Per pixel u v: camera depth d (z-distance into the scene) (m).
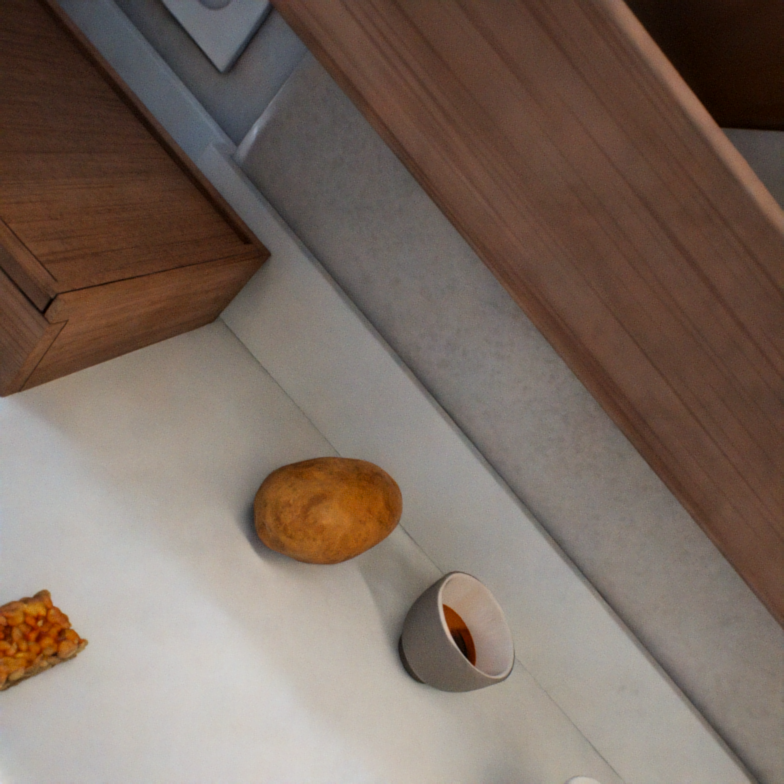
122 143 0.403
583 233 0.105
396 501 0.408
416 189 0.425
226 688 0.328
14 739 0.251
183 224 0.402
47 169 0.339
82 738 0.268
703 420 0.110
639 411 0.113
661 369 0.109
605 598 0.493
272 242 0.458
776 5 0.174
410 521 0.509
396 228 0.439
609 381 0.113
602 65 0.096
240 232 0.441
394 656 0.427
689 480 0.115
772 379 0.104
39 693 0.266
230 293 0.458
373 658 0.413
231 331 0.498
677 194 0.099
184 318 0.430
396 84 0.106
